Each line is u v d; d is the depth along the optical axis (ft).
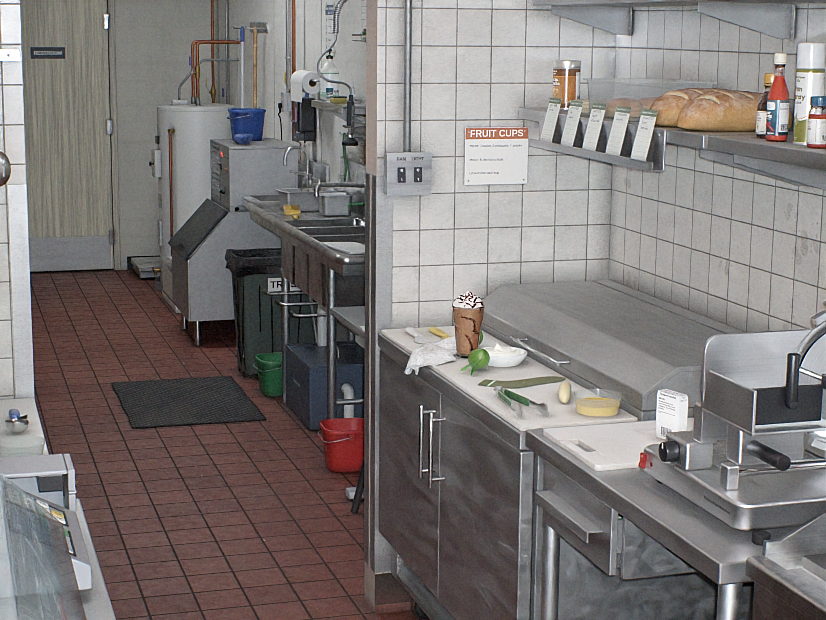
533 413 11.694
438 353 13.561
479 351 13.049
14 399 13.962
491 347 13.532
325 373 22.366
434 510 13.444
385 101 14.588
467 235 15.078
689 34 13.674
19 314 13.930
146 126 36.486
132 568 16.698
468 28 14.699
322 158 27.123
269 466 20.626
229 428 22.547
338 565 16.865
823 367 9.414
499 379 12.812
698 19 13.497
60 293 33.670
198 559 17.005
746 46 12.715
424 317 15.100
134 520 18.318
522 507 11.412
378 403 15.116
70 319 30.723
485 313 14.851
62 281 35.239
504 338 14.354
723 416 8.947
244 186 27.903
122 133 36.349
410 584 14.836
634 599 11.827
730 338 9.184
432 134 14.785
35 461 8.585
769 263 12.526
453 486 12.897
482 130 14.905
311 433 22.317
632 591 11.808
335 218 23.748
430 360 13.448
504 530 11.737
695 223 13.737
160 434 22.177
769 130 10.677
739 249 12.992
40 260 36.322
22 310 13.932
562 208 15.324
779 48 12.215
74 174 36.198
